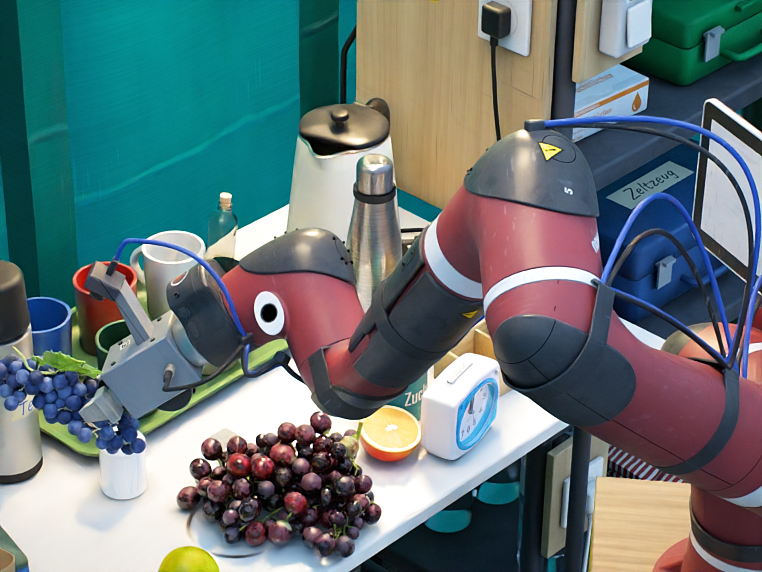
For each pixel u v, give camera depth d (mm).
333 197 2830
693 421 1878
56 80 2799
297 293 2221
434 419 2576
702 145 2238
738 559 2320
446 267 1971
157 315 2840
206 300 2259
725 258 2250
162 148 3114
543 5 2773
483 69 2894
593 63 2821
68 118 2988
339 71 3360
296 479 2515
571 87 2846
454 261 1960
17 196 2871
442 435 2581
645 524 2533
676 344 2199
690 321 3345
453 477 2588
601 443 3217
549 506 3181
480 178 1883
